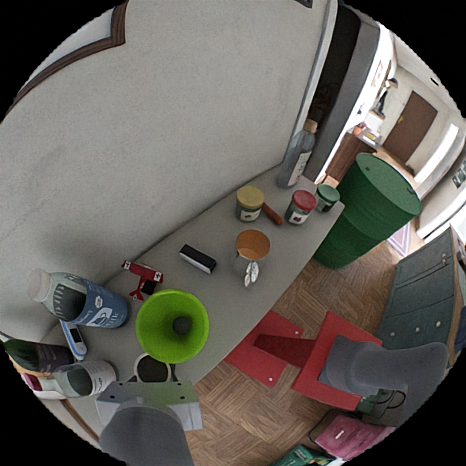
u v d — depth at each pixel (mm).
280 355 574
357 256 1182
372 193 788
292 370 973
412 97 1978
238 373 953
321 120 1794
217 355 325
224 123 360
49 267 232
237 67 261
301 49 305
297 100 490
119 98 173
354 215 955
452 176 1236
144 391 156
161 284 400
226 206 553
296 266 458
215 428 708
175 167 351
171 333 325
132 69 153
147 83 185
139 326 261
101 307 241
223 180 526
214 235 490
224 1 116
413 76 1493
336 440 428
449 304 480
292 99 467
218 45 199
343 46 1025
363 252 1130
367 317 1191
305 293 1299
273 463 486
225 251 466
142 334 260
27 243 171
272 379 927
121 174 264
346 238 1090
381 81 1315
